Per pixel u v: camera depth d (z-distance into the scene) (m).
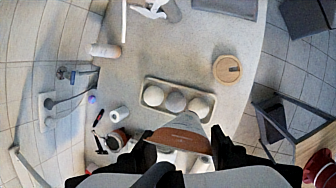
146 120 0.587
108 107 0.628
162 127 0.150
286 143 1.209
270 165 0.067
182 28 0.508
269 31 1.147
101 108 0.640
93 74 0.657
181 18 0.500
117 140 0.524
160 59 0.543
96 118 0.638
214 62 0.485
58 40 0.409
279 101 1.076
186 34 0.507
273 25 1.125
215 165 0.108
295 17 0.859
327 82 0.983
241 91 0.482
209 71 0.503
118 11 0.563
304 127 1.128
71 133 0.595
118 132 0.555
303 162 0.434
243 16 0.433
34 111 0.378
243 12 0.436
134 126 0.605
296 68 1.107
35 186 0.290
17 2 0.210
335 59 0.906
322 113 0.482
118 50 0.557
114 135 0.525
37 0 0.268
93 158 0.706
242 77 0.475
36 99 0.380
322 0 0.455
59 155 0.528
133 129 0.609
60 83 0.477
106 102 0.628
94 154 0.698
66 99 0.500
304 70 1.078
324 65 0.978
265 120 1.072
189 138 0.133
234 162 0.075
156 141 0.117
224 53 0.482
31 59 0.327
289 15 0.938
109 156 0.669
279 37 1.124
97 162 0.703
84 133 0.693
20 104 0.317
